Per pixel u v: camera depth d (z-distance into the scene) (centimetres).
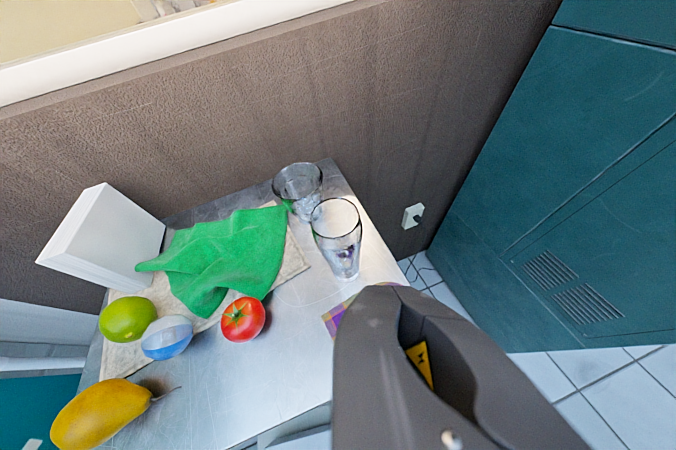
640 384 83.8
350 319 8.9
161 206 43.9
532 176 51.5
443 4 34.1
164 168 38.3
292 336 28.5
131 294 35.5
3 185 31.9
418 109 48.0
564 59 38.8
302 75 34.7
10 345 58.6
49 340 65.2
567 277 52.6
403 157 58.5
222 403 25.4
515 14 39.4
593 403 82.8
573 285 52.0
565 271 52.4
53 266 26.4
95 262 28.4
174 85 30.1
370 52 35.7
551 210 50.4
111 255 30.8
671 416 78.1
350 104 41.4
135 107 30.4
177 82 29.9
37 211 36.3
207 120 34.9
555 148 45.1
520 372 6.5
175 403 26.1
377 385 6.1
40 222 37.8
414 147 57.0
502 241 67.2
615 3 31.6
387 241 98.8
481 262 79.9
